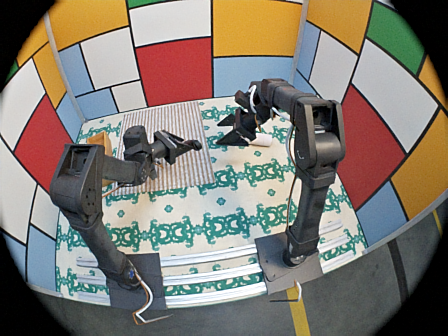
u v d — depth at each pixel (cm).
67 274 51.5
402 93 38.9
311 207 40.2
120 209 70.1
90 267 54.5
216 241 64.6
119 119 99.7
